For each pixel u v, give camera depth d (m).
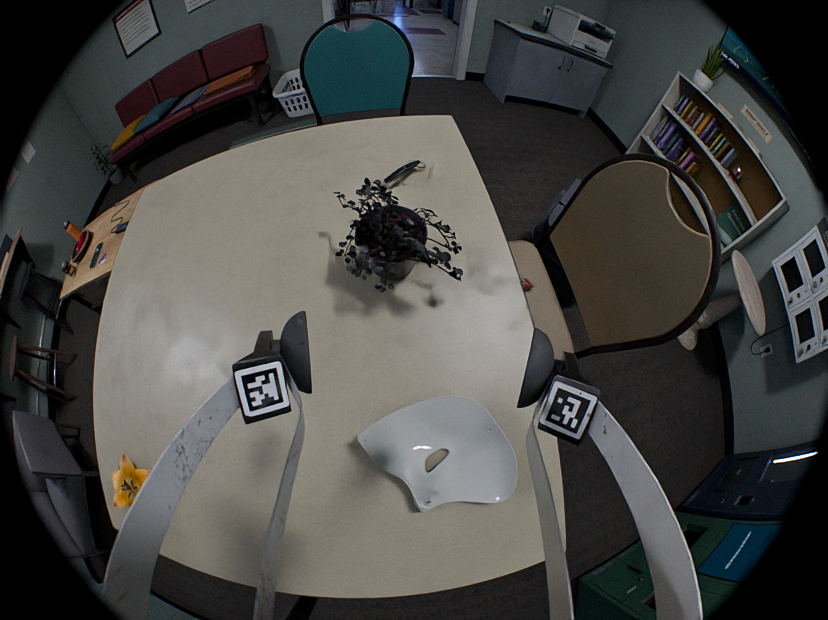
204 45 0.954
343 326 0.354
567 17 1.004
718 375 1.079
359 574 0.238
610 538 0.783
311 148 0.480
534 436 0.067
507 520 0.272
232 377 0.079
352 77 0.727
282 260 0.385
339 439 0.305
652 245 0.385
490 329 0.361
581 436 0.080
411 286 0.378
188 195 0.439
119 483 0.189
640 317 0.435
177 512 0.234
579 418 0.082
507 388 0.334
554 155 1.612
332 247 0.395
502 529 0.268
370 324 0.357
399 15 3.527
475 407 0.293
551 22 1.196
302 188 0.437
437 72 2.039
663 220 0.348
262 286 0.369
